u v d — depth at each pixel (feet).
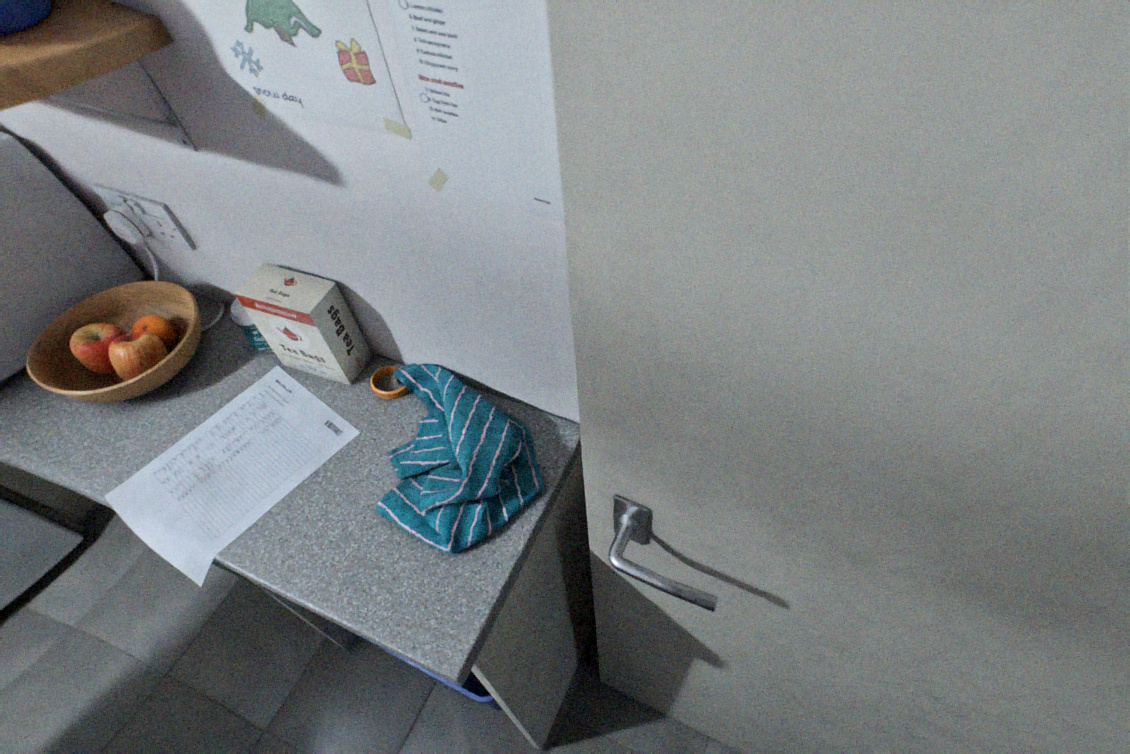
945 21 0.758
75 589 5.726
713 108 0.971
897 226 0.981
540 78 1.633
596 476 2.170
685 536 2.208
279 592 2.536
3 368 3.211
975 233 0.932
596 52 0.988
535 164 1.860
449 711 4.939
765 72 0.894
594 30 0.962
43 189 3.130
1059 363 1.032
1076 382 1.046
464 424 2.714
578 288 1.441
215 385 3.196
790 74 0.881
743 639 2.736
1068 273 0.917
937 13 0.756
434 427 2.876
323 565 2.575
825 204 1.008
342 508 2.729
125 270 3.565
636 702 4.907
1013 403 1.135
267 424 3.026
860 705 2.701
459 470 2.699
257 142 2.340
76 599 5.669
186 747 4.887
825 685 2.708
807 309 1.187
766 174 1.015
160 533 2.708
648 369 1.556
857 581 1.892
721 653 3.026
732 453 1.673
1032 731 2.120
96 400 2.962
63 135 2.904
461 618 2.413
